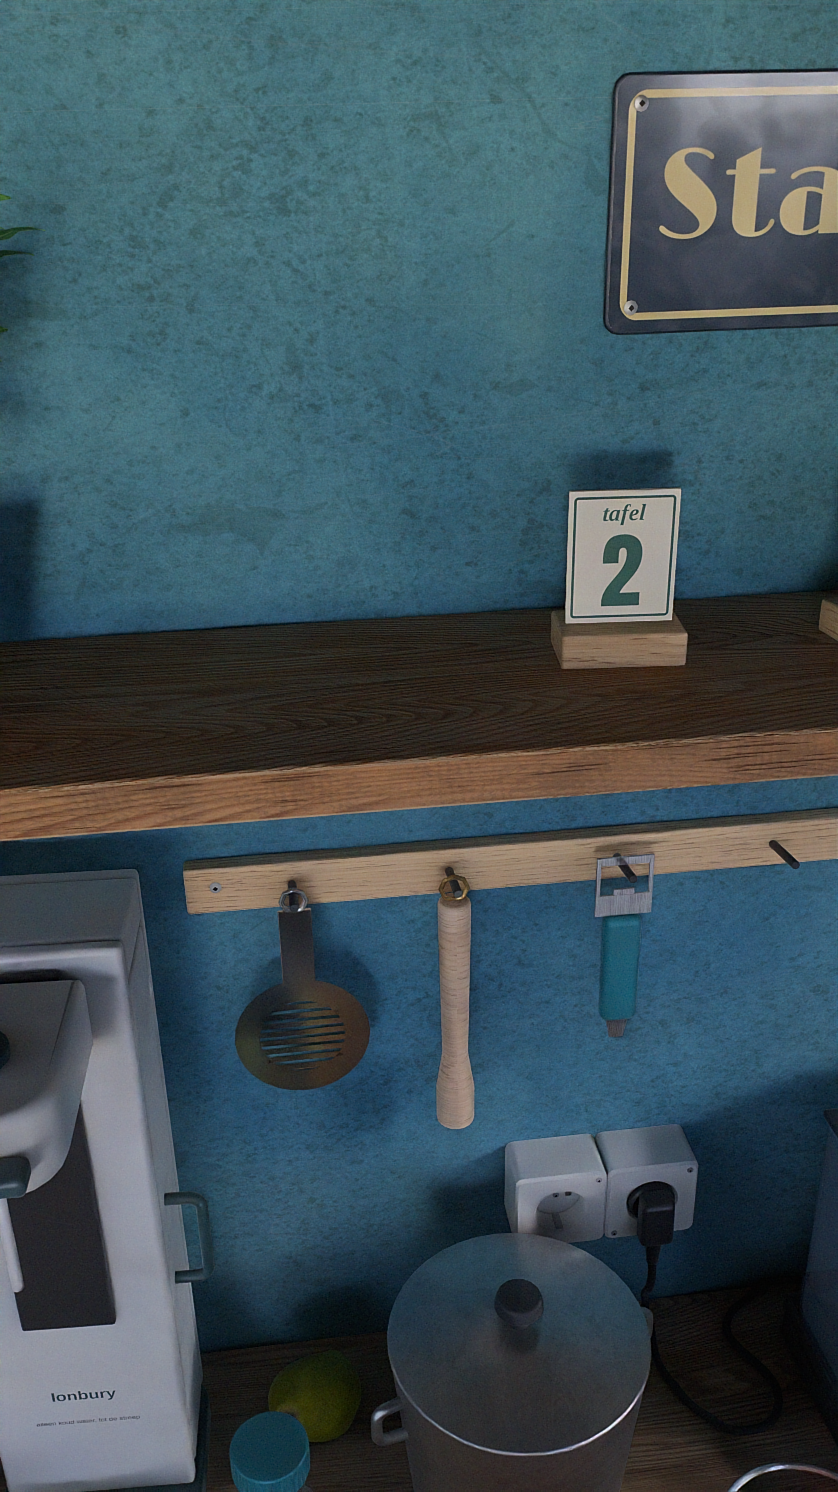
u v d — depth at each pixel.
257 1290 1.040
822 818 0.896
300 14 0.662
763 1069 1.008
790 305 0.751
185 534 0.770
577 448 0.777
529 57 0.684
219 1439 0.988
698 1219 1.069
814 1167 1.060
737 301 0.746
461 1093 0.914
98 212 0.689
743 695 0.689
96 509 0.757
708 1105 1.017
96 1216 0.801
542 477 0.782
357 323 0.730
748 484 0.801
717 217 0.725
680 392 0.771
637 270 0.732
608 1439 0.828
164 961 0.896
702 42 0.691
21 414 0.728
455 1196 1.024
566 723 0.662
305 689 0.708
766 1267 1.104
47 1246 0.808
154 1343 0.860
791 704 0.678
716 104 0.700
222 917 0.887
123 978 0.735
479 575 0.804
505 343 0.746
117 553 0.769
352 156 0.693
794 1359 1.028
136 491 0.755
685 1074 1.000
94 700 0.700
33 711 0.688
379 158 0.695
